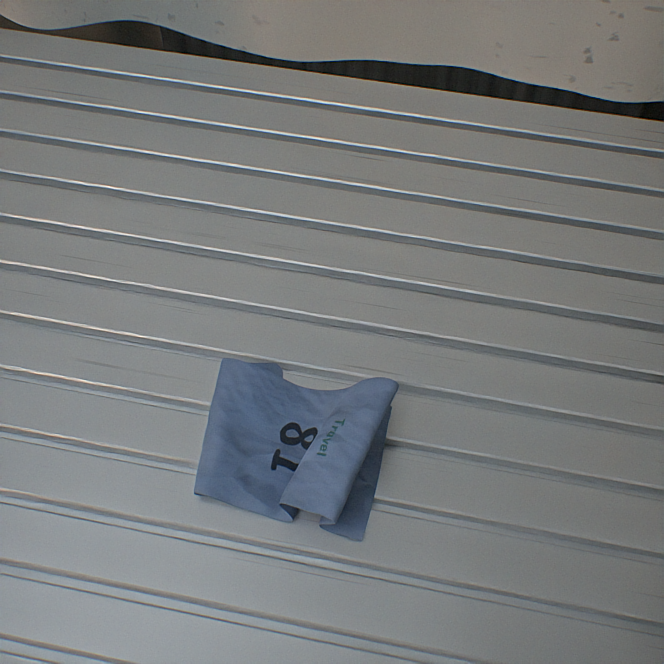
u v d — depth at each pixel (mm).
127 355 675
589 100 1397
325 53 843
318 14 805
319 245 731
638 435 652
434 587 592
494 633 564
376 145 792
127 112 818
